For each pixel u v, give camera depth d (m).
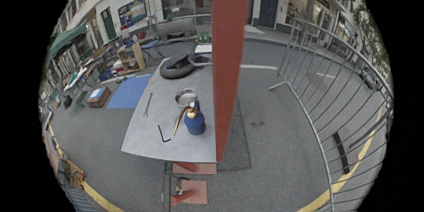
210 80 0.649
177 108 0.510
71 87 0.749
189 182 0.739
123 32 2.250
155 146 0.377
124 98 1.402
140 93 1.471
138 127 0.429
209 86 0.613
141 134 0.406
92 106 1.220
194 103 0.395
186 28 2.694
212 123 0.457
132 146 0.362
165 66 0.718
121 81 1.727
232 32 0.058
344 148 0.639
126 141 0.372
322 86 1.647
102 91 1.275
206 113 0.492
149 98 0.546
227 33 0.058
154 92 0.587
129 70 1.923
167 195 0.275
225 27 0.055
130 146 0.360
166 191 0.284
